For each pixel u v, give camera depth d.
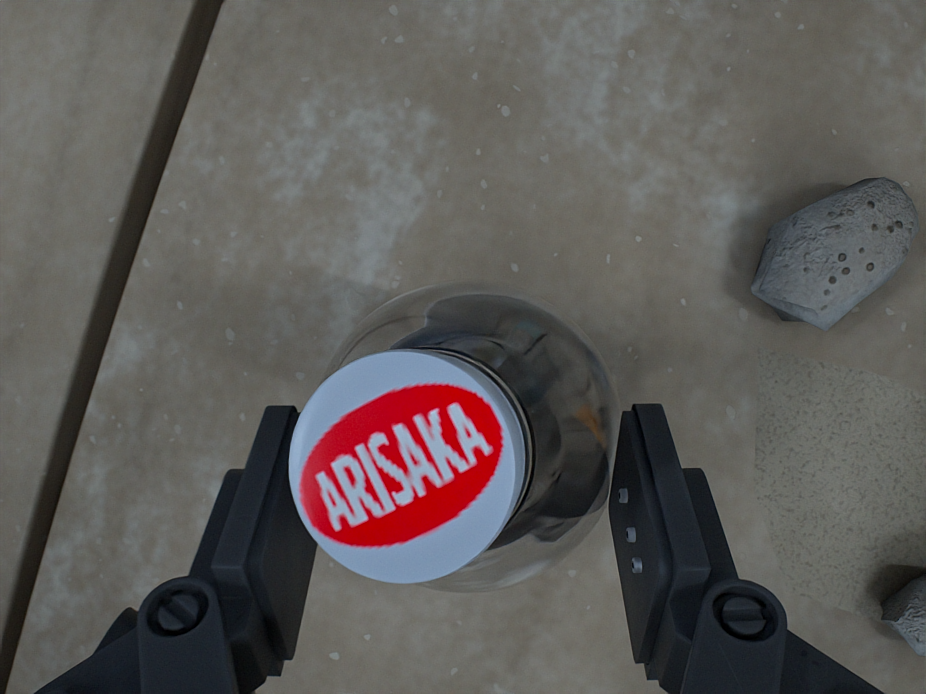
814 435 0.293
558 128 0.317
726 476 0.298
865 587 0.286
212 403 0.334
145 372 0.340
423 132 0.326
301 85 0.336
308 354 0.328
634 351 0.307
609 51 0.315
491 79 0.323
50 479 0.351
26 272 0.353
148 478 0.337
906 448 0.287
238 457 0.331
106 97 0.352
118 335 0.343
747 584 0.105
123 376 0.342
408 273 0.323
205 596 0.109
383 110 0.329
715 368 0.301
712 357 0.302
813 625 0.289
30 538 0.348
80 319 0.347
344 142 0.331
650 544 0.114
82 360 0.350
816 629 0.289
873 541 0.287
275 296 0.332
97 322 0.353
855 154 0.297
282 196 0.334
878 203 0.260
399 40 0.330
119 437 0.340
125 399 0.341
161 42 0.349
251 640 0.111
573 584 0.305
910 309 0.290
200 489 0.333
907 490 0.286
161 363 0.339
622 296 0.309
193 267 0.339
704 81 0.308
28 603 0.360
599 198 0.313
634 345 0.307
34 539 0.351
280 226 0.334
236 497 0.119
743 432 0.298
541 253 0.315
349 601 0.319
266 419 0.135
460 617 0.312
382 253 0.326
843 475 0.290
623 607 0.302
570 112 0.316
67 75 0.356
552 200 0.316
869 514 0.288
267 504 0.120
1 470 0.349
